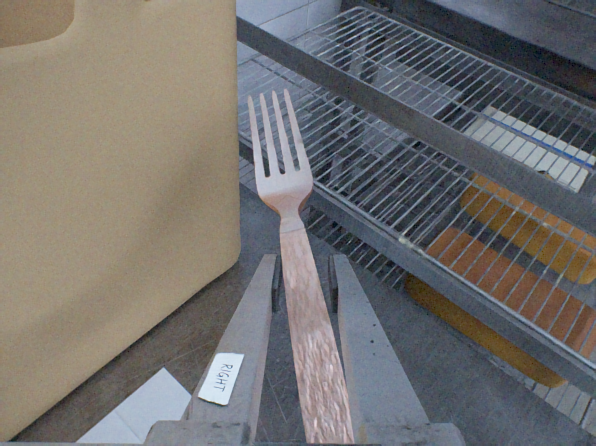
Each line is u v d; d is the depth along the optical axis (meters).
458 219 0.924
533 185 0.327
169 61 0.229
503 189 0.652
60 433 0.306
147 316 0.340
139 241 0.284
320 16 0.896
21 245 0.217
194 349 0.352
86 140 0.215
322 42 0.949
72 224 0.236
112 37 0.198
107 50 0.199
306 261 0.181
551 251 0.627
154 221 0.285
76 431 0.308
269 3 0.771
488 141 1.615
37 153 0.198
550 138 1.655
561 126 0.855
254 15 0.760
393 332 0.375
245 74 0.823
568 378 0.402
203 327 0.364
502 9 0.799
